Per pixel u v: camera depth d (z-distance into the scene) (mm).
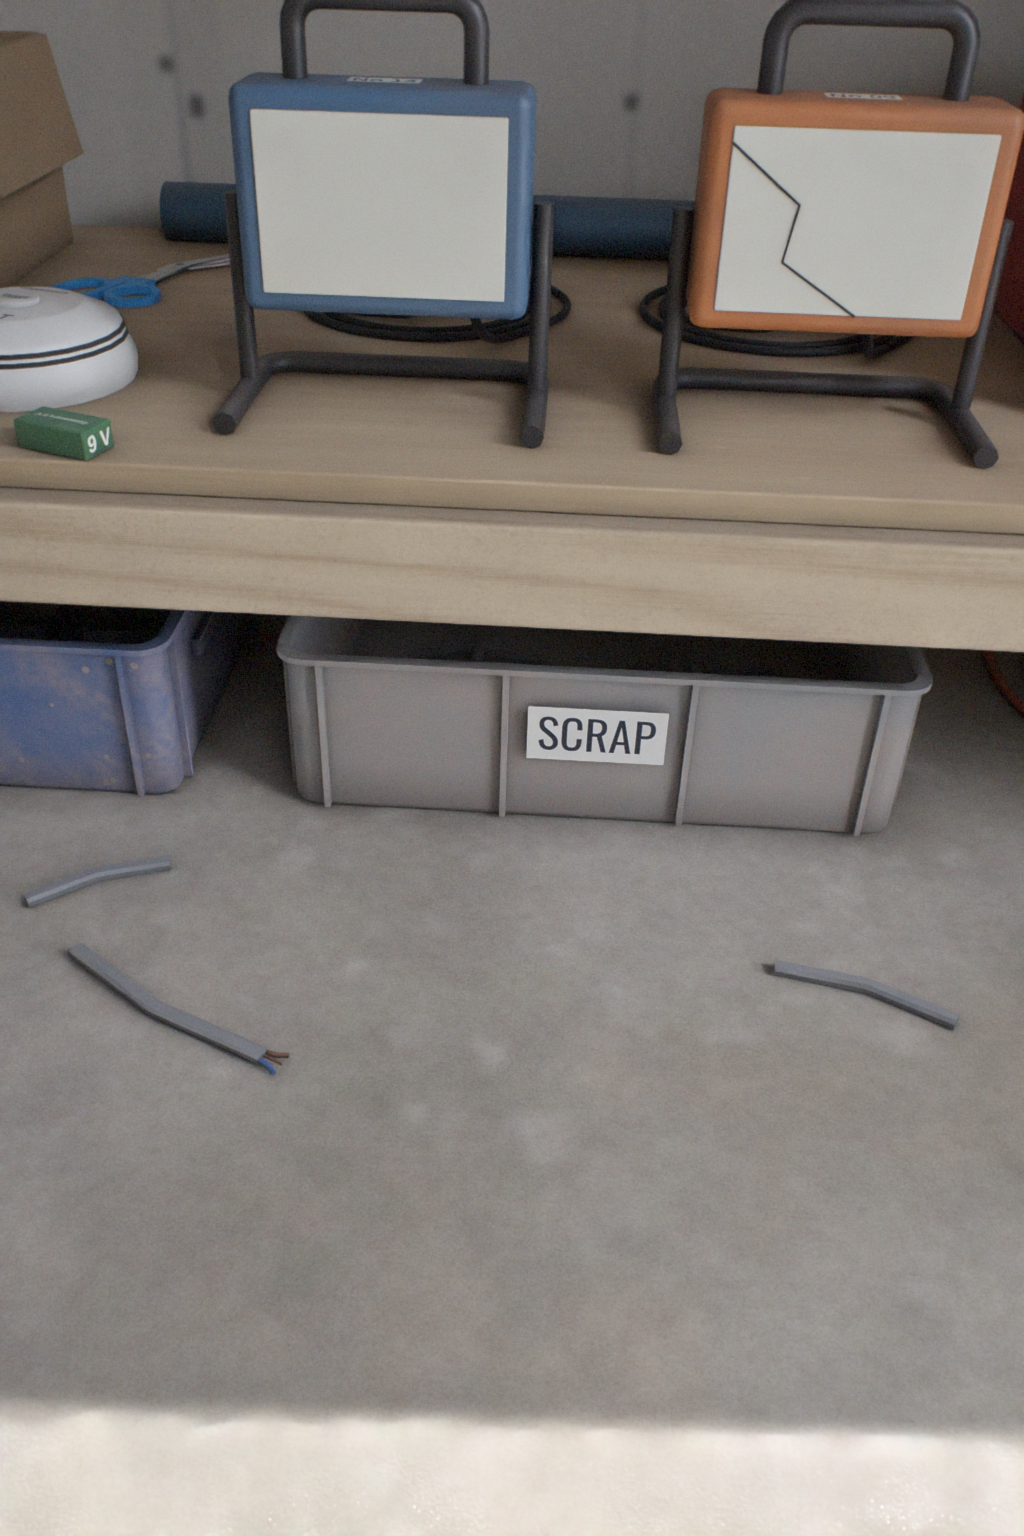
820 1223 629
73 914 800
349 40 1108
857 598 721
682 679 814
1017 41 1077
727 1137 670
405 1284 597
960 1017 744
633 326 962
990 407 832
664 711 835
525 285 745
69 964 764
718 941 793
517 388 842
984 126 680
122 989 740
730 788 866
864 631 732
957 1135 675
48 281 1029
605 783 870
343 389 833
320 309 758
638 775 865
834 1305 593
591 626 741
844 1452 538
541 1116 679
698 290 738
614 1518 514
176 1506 514
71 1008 735
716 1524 513
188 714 916
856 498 708
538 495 718
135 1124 669
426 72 1119
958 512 708
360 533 717
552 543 713
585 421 795
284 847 859
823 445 770
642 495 714
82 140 1167
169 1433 538
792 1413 551
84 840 860
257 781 920
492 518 717
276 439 759
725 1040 726
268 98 695
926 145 686
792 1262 611
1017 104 1104
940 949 791
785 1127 676
